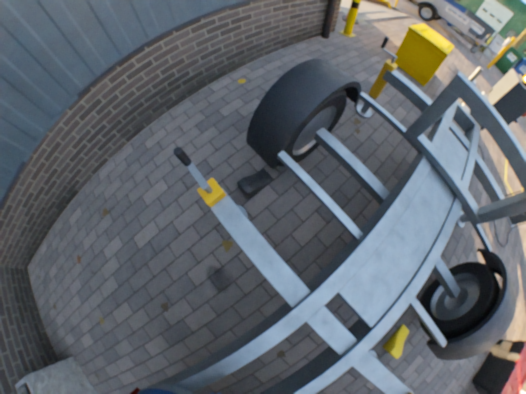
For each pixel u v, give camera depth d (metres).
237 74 1.462
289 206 1.066
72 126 0.792
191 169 0.543
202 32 0.988
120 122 1.092
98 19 0.464
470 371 0.482
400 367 0.670
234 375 0.745
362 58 1.555
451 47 1.027
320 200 0.645
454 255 0.887
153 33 0.770
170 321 0.858
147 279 0.941
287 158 0.687
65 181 0.978
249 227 0.580
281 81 0.629
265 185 1.090
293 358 0.778
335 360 0.420
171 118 1.325
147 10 0.619
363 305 0.473
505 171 1.075
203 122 1.290
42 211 0.887
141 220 1.064
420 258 0.504
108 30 0.557
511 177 1.045
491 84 1.756
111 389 0.608
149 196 1.116
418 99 0.799
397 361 0.692
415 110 1.309
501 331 0.229
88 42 0.521
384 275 0.498
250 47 1.363
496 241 0.853
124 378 0.671
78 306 0.840
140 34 0.721
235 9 0.963
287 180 1.118
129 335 0.807
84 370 0.631
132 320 0.846
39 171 0.724
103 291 0.900
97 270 0.948
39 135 0.602
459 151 0.642
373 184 0.768
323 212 1.047
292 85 0.613
